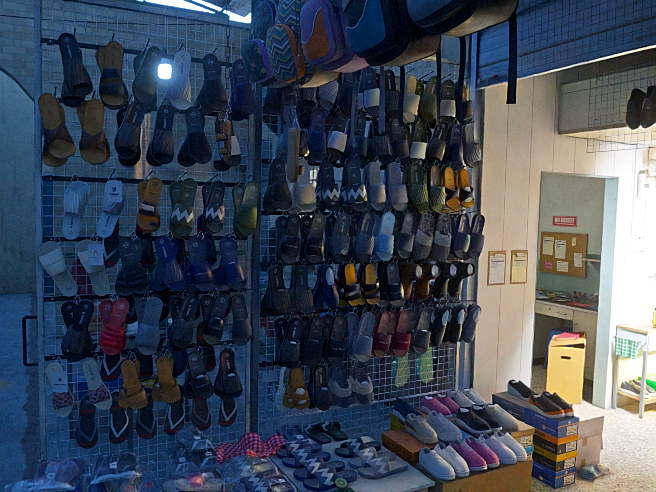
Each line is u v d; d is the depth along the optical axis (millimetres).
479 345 4209
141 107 2795
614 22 2986
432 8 1416
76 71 2578
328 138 3288
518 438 3314
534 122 4298
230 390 2984
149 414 3042
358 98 3427
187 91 2838
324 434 3304
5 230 10216
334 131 3273
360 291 3334
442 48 4212
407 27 1623
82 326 2719
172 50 7465
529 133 4283
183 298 3057
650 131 4101
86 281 2874
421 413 3570
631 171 4870
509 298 4313
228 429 4350
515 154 4233
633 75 3853
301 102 2581
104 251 2844
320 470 2700
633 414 4827
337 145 3269
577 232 6346
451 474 2763
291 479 2743
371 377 5178
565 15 3182
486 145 4097
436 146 3566
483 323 4211
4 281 10269
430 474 2826
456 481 2774
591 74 4551
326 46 1914
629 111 3697
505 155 4188
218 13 8886
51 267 2694
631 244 4925
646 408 4980
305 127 3311
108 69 2644
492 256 4194
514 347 4377
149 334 2760
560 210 6551
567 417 3538
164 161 2856
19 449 3886
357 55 1806
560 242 6537
